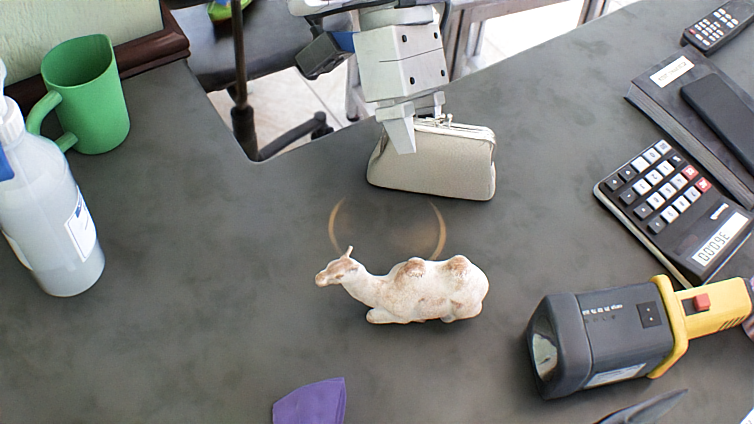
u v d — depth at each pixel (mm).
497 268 545
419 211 590
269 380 473
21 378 458
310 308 520
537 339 480
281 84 1933
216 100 1884
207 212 588
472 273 471
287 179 616
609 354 416
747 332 469
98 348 485
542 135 657
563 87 709
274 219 584
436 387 468
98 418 441
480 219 583
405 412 453
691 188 579
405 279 474
